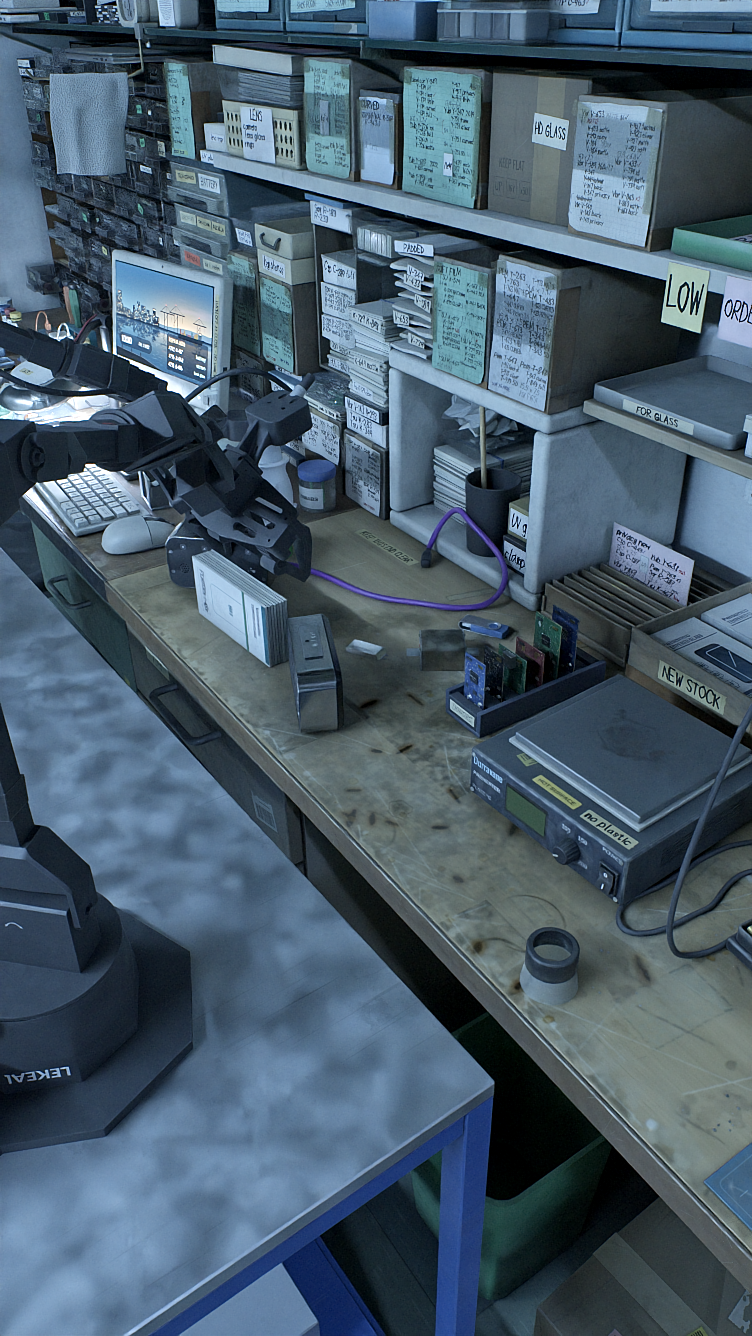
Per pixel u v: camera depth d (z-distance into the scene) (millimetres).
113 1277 620
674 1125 694
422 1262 1360
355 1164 678
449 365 1240
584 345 1110
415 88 1149
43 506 1543
